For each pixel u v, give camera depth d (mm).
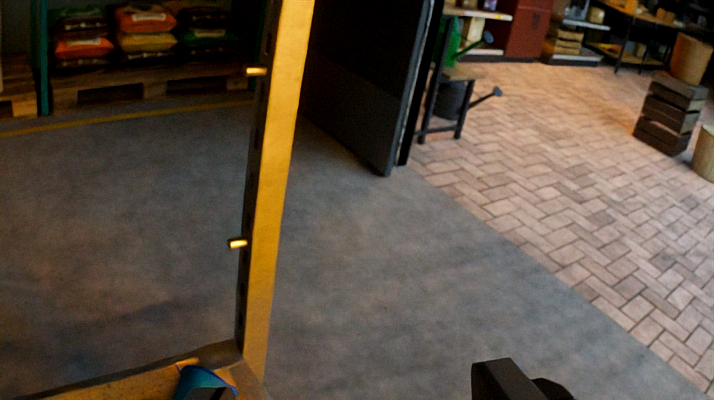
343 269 1951
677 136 3793
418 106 2624
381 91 2504
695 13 8585
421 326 1757
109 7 3046
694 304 2118
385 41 2425
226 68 3168
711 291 2239
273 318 1666
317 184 2449
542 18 5279
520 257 2225
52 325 1415
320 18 2795
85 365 1328
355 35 2588
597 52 7217
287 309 1715
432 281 1981
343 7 2625
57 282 1574
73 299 1530
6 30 2836
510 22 5063
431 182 2673
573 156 3394
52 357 1315
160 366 633
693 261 2467
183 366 643
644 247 2500
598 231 2558
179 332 1528
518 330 1812
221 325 1593
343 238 2120
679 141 3854
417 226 2295
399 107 2427
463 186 2700
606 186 3078
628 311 2004
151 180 2218
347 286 1872
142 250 1815
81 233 1816
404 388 1508
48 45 3076
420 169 2776
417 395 1491
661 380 1659
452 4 4609
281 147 557
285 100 531
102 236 1830
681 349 1826
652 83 3879
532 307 1939
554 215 2616
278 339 1592
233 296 1716
